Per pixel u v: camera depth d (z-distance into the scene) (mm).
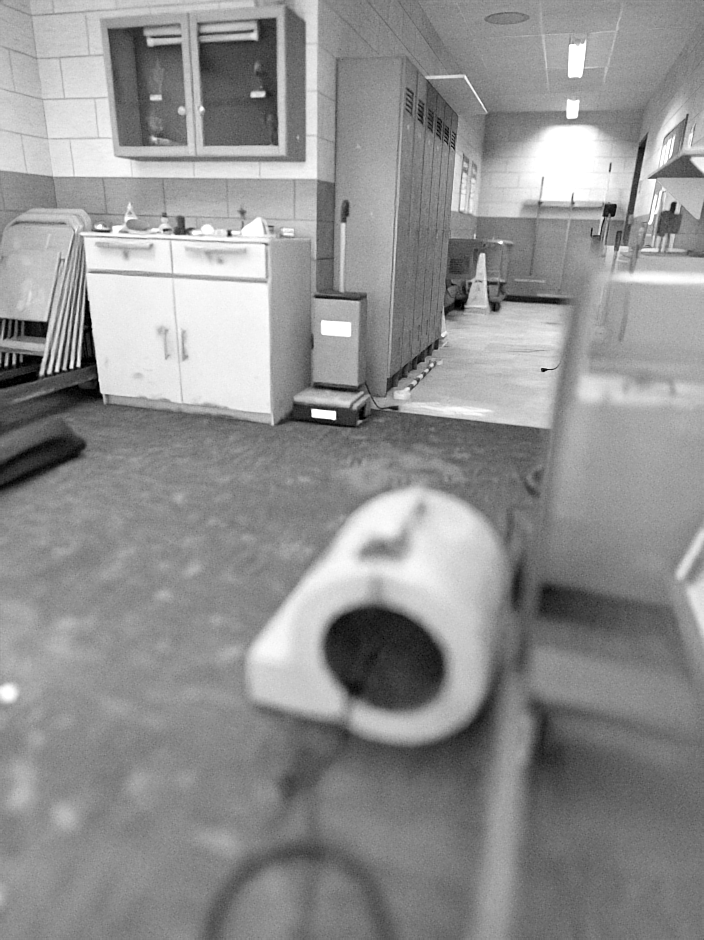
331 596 1156
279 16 2821
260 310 3024
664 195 4737
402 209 3563
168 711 1322
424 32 4972
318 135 3215
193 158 3257
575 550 1579
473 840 1063
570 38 5314
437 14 4943
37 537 2029
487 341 6003
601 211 8857
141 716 1307
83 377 3421
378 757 1224
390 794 1144
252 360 3129
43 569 1844
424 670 1279
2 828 1057
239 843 1045
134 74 3334
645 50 5711
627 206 8670
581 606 1746
